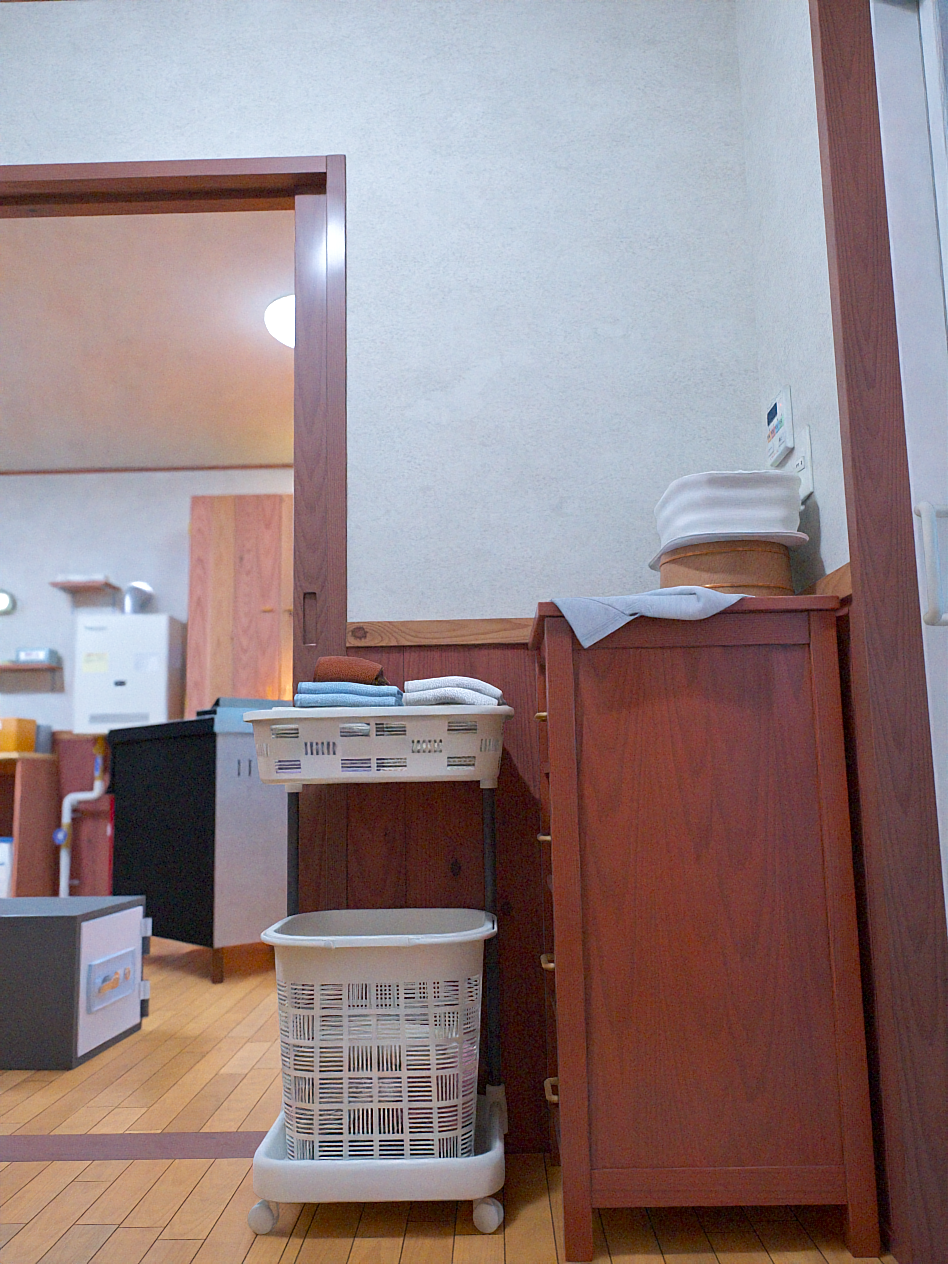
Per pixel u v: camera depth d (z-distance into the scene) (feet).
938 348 4.960
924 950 4.602
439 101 7.135
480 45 7.191
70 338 12.925
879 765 4.722
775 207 6.334
